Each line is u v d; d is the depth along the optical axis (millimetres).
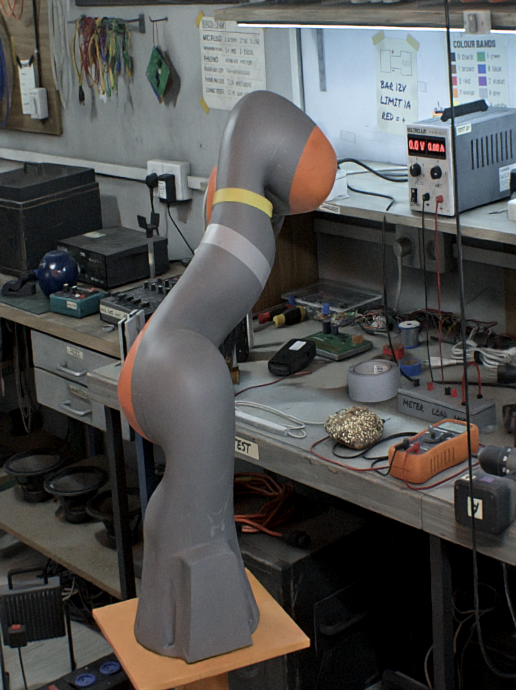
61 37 4764
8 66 5051
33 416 5376
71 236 4466
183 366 2496
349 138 3699
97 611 2760
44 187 4390
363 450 2811
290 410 3066
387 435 2871
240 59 4015
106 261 4132
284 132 2637
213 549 2540
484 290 3417
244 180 2616
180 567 2548
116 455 3491
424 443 2677
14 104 5060
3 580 4666
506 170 3066
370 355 3355
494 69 3260
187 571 2519
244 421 3024
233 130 2643
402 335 3382
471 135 2983
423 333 3469
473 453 2637
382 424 2859
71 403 3908
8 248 4434
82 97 4570
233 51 4034
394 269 3659
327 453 2816
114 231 4411
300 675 3176
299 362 3283
